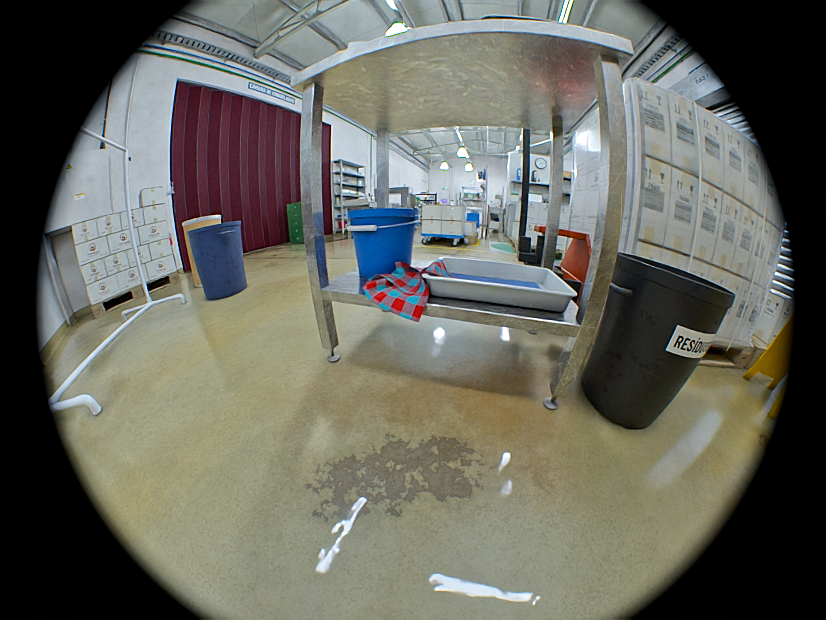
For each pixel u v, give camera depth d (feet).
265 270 6.185
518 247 3.113
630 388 1.081
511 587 0.423
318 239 1.657
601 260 0.998
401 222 1.830
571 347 1.284
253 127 8.636
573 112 1.221
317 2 3.684
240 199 9.666
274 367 1.970
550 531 0.650
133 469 0.486
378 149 2.367
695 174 0.928
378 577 0.519
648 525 0.415
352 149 18.439
